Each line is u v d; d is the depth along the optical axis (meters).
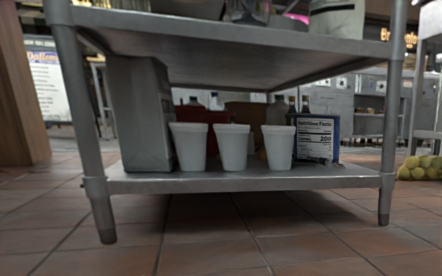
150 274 0.686
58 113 3.832
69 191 1.368
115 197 1.304
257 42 0.796
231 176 0.898
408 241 0.939
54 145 3.171
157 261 0.755
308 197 1.429
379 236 0.971
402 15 0.875
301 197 1.424
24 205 1.144
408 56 4.645
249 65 1.328
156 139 0.883
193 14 1.605
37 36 3.686
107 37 0.931
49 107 3.800
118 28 0.707
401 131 4.907
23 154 1.903
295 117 1.174
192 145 0.923
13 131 1.856
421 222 1.130
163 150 0.896
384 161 1.003
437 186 1.808
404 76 4.617
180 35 0.745
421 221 1.142
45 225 0.954
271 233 0.959
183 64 1.368
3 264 0.704
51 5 0.655
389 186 1.020
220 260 0.765
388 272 0.739
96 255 0.767
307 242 0.899
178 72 1.629
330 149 1.192
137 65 0.822
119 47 1.066
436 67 8.242
